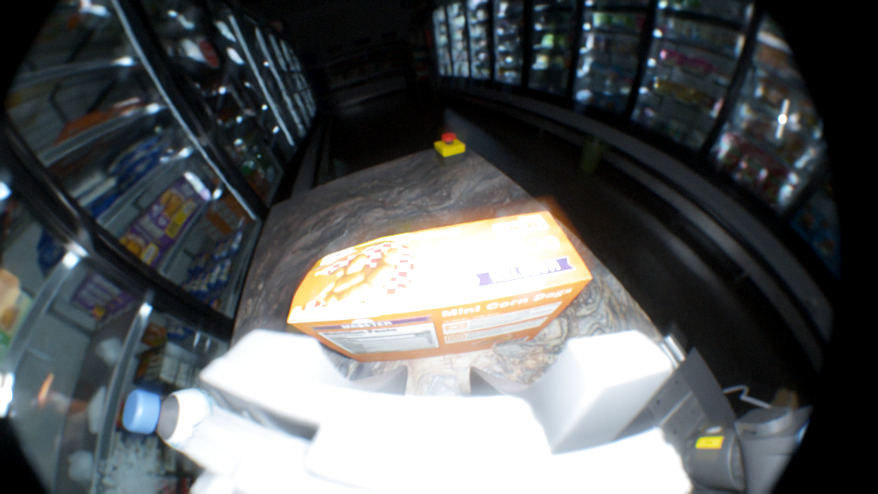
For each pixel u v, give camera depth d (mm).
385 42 6718
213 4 660
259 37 1437
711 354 499
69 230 160
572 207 1391
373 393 68
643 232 1092
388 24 6681
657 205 1204
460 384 233
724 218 677
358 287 159
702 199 820
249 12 1167
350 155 2892
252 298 396
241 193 946
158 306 379
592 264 292
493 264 148
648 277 895
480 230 173
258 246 518
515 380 221
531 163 1879
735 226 602
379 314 142
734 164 574
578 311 252
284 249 480
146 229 501
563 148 2001
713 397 92
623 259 1019
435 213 449
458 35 2897
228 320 607
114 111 318
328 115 6209
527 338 232
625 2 658
